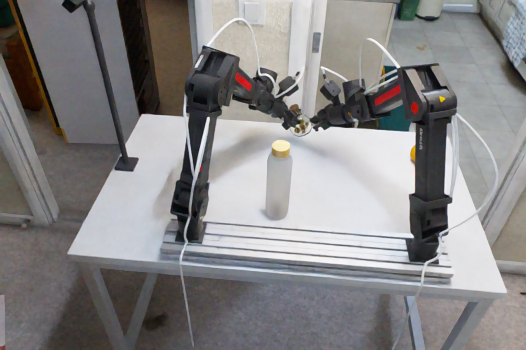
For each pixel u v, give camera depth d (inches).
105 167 103.38
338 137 60.05
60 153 107.01
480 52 152.43
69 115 104.56
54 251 84.52
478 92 132.05
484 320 75.02
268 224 45.67
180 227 42.86
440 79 37.16
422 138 37.77
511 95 131.05
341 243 43.92
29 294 77.29
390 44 156.09
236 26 57.40
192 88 38.45
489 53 151.96
